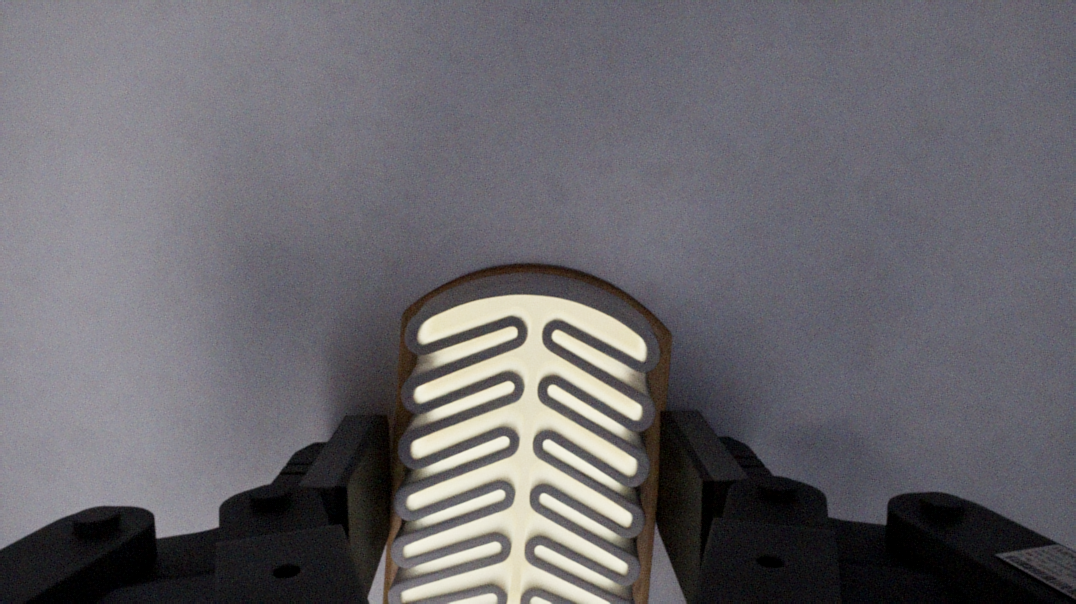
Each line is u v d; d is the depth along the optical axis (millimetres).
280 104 152
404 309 155
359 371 156
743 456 136
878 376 155
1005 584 85
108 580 91
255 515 101
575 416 132
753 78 151
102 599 93
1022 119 151
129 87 152
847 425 156
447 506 134
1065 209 153
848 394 156
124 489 158
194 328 156
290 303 155
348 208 154
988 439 156
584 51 151
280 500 103
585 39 151
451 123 152
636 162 153
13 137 153
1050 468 157
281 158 153
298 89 152
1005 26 150
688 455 124
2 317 156
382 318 155
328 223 154
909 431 156
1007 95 151
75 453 158
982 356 155
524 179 153
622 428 141
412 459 133
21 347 156
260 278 155
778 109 152
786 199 153
